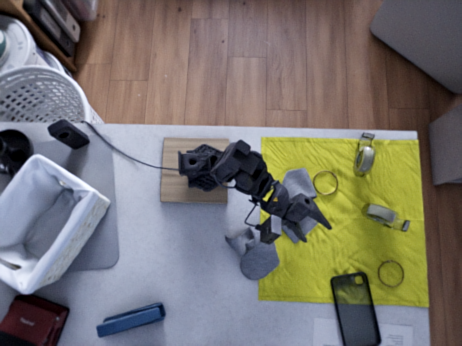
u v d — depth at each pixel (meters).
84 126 0.856
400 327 0.738
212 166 0.735
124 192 0.820
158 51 1.701
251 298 0.763
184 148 0.820
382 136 0.823
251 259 0.763
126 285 0.779
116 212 0.812
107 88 1.674
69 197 0.806
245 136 0.835
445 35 1.385
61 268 0.755
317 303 0.756
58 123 0.725
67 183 0.684
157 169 0.828
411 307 0.747
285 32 1.695
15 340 0.694
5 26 1.239
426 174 1.535
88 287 0.781
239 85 1.650
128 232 0.802
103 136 0.847
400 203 0.790
